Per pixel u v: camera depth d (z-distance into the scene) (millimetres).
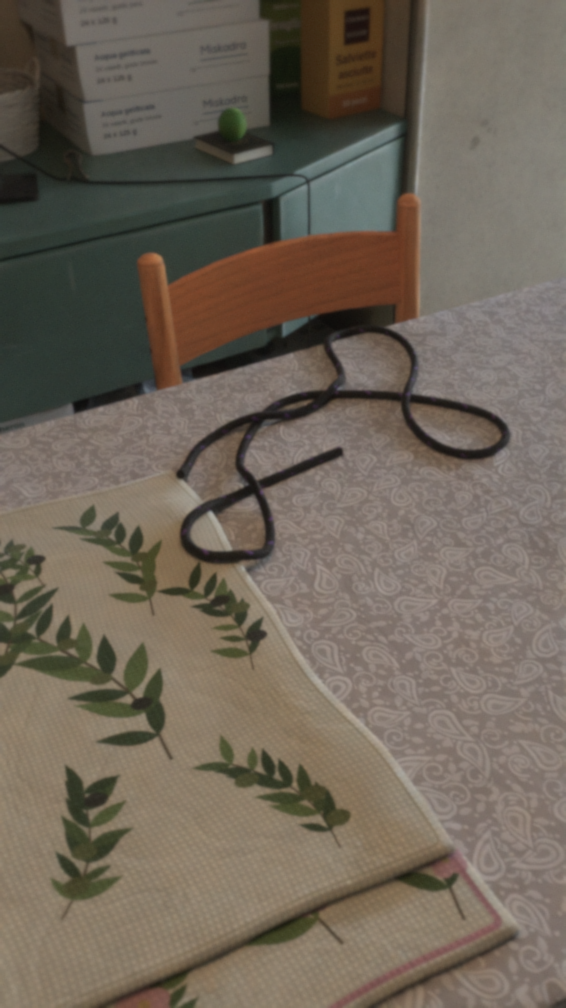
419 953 528
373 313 2442
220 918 542
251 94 1978
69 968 520
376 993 511
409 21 1961
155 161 1860
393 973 520
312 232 1920
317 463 905
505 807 609
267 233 1862
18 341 1663
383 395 995
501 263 2417
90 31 1762
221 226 1750
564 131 2287
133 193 1722
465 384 1022
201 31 1856
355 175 1973
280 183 1776
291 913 543
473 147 2182
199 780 619
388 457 917
